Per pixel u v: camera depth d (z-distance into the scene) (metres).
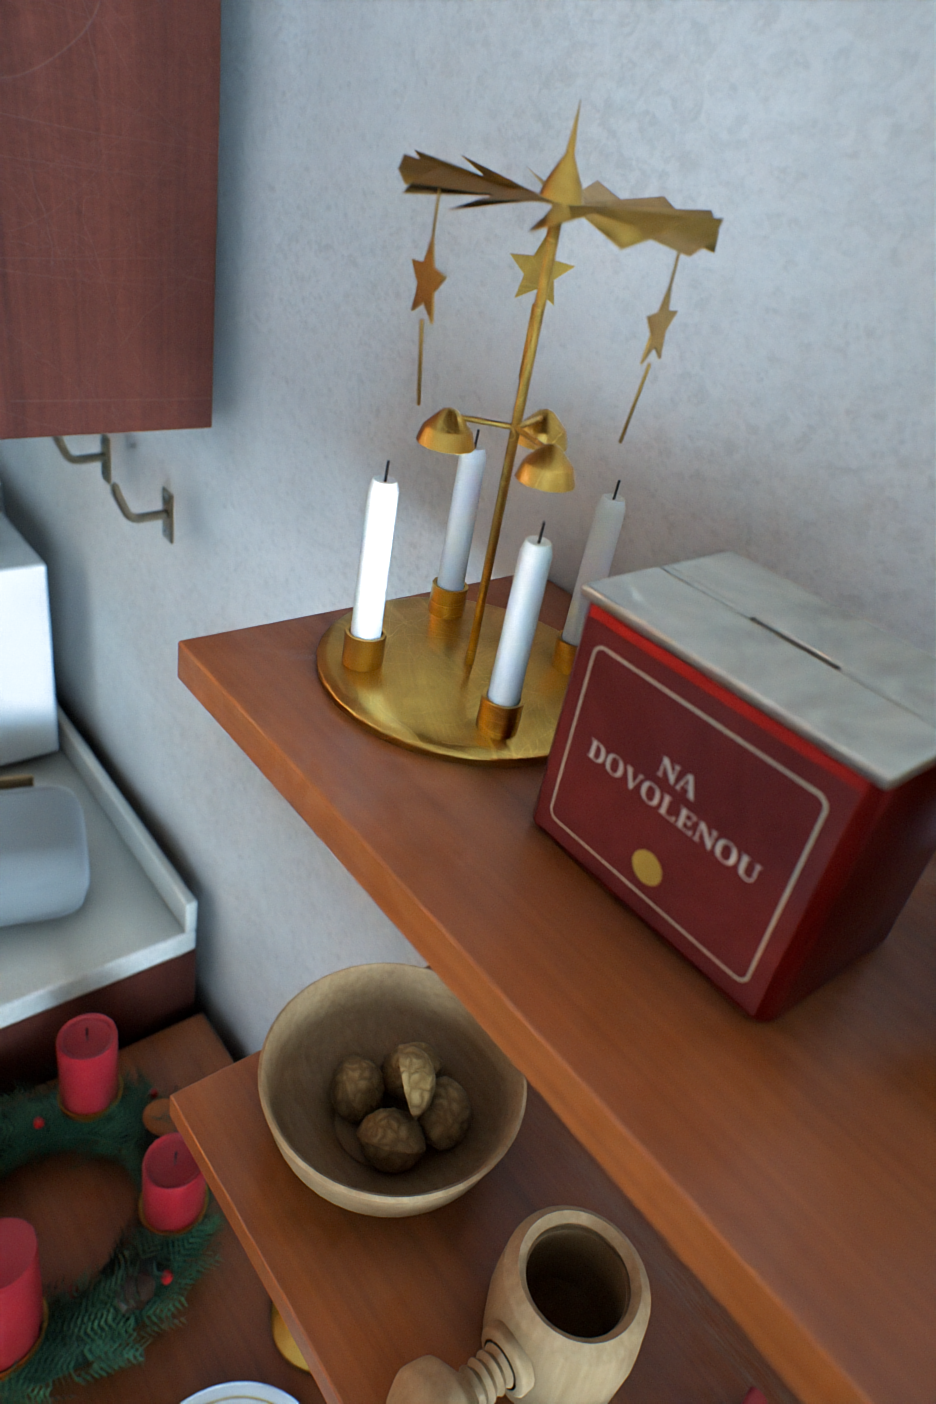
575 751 0.298
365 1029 0.576
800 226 0.357
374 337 0.570
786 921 0.251
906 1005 0.286
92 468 0.979
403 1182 0.507
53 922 0.964
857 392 0.354
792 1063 0.261
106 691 1.105
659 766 0.273
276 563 0.726
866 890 0.258
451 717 0.361
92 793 1.126
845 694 0.249
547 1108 0.571
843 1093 0.255
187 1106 0.534
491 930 0.282
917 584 0.353
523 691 0.385
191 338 0.669
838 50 0.334
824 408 0.365
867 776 0.223
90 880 1.018
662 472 0.429
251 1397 0.733
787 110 0.352
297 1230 0.488
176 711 0.952
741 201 0.373
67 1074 0.823
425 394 0.545
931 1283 0.217
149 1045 0.981
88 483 0.997
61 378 0.629
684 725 0.262
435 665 0.390
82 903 0.968
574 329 0.451
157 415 0.682
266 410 0.686
